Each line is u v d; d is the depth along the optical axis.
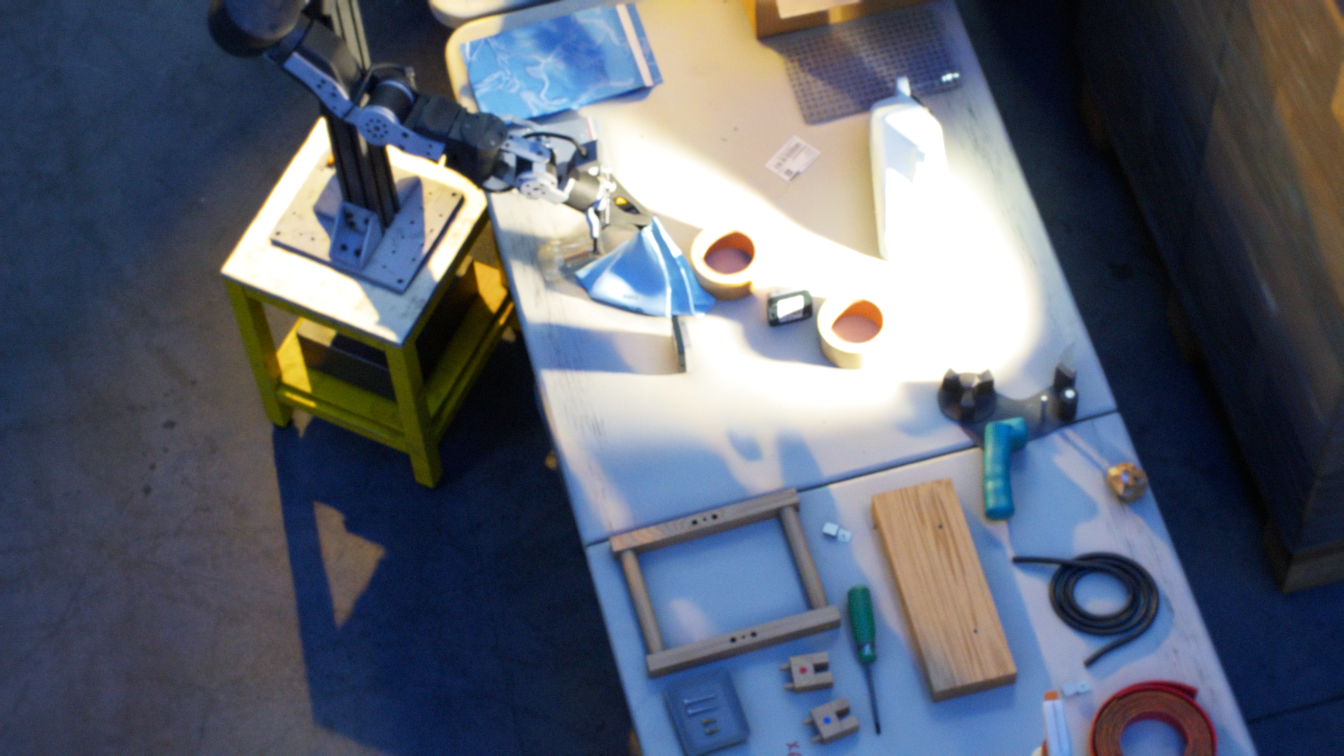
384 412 4.772
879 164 4.091
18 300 5.094
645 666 3.867
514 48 4.389
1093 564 3.898
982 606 3.852
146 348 5.033
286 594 4.778
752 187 4.254
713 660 3.860
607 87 4.344
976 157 4.265
